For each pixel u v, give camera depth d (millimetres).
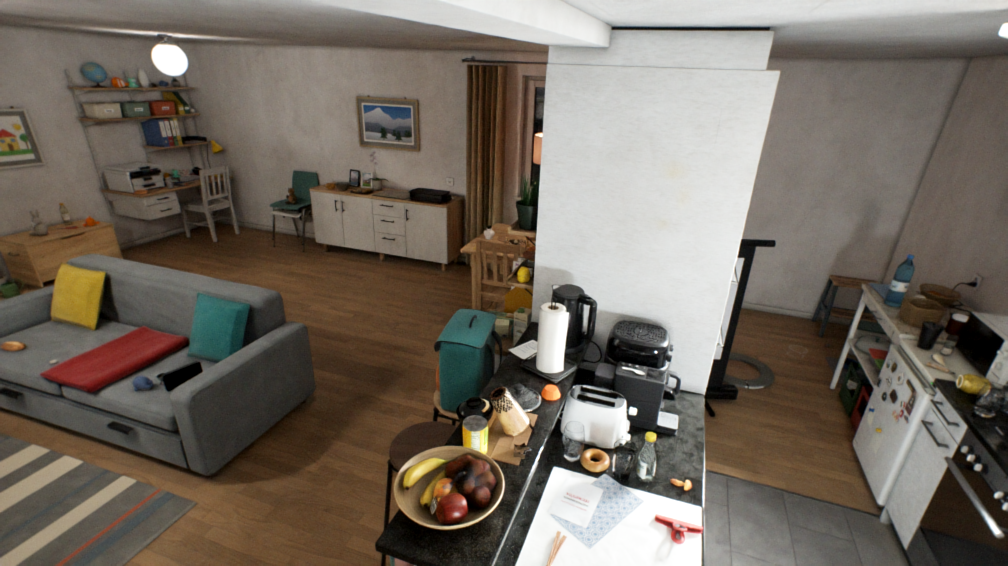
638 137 1939
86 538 2524
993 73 3632
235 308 3112
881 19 1440
